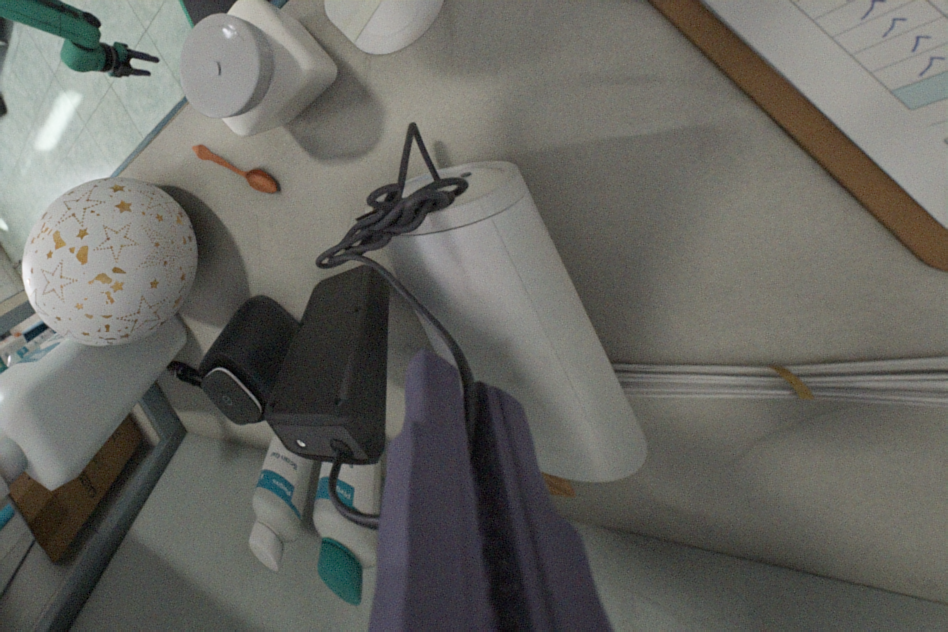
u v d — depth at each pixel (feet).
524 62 0.558
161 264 0.876
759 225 0.476
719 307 0.528
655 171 0.516
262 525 0.959
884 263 0.429
